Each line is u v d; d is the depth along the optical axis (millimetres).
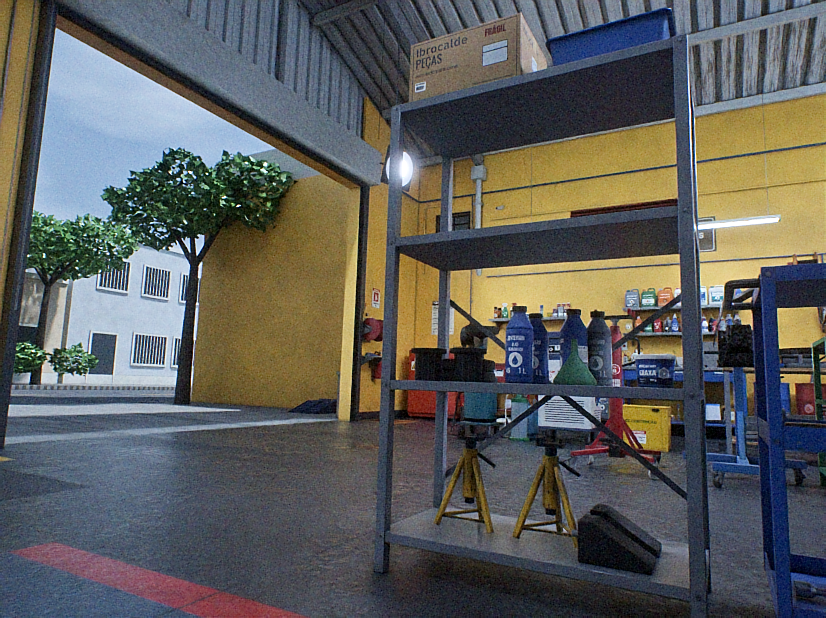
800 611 1110
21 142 4320
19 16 4339
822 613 1094
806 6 6325
